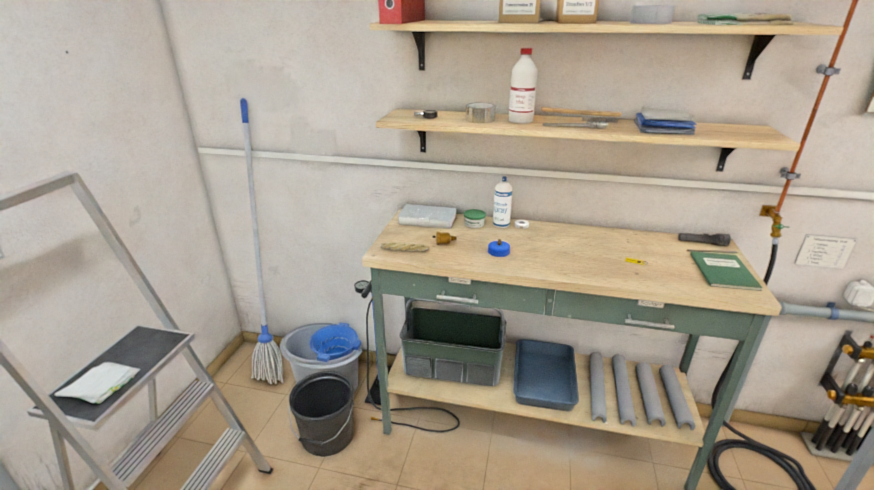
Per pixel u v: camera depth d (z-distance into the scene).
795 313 1.768
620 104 1.622
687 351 1.948
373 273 1.663
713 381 2.045
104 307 1.731
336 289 2.298
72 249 1.587
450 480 1.853
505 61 1.643
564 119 1.636
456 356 1.880
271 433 2.058
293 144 1.983
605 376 1.984
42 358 1.525
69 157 1.544
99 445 1.771
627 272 1.528
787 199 1.638
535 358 2.079
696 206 1.720
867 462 1.369
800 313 1.763
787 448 1.978
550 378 1.969
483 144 1.797
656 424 1.760
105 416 1.279
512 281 1.524
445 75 1.712
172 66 1.924
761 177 1.625
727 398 1.563
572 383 1.913
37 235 1.470
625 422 1.769
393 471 1.890
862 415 1.875
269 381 2.312
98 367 1.427
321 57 1.787
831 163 1.556
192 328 2.204
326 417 1.824
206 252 2.244
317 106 1.882
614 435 2.041
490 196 1.889
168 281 2.026
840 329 1.808
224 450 1.713
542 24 1.361
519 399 1.825
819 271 1.725
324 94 1.852
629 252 1.648
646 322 1.457
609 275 1.512
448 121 1.617
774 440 2.014
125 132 1.741
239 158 2.079
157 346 1.528
